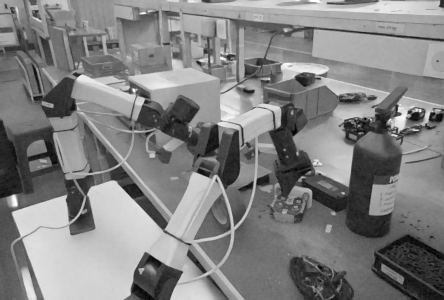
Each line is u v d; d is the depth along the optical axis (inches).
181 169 52.81
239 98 84.40
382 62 42.73
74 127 42.02
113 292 35.46
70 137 42.11
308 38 376.66
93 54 329.56
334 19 47.23
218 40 102.34
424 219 40.50
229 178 31.90
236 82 97.42
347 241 37.42
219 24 69.67
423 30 38.18
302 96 66.61
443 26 36.53
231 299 32.31
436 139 59.59
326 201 42.86
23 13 350.42
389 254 33.11
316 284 30.57
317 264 31.32
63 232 44.30
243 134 32.67
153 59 90.29
